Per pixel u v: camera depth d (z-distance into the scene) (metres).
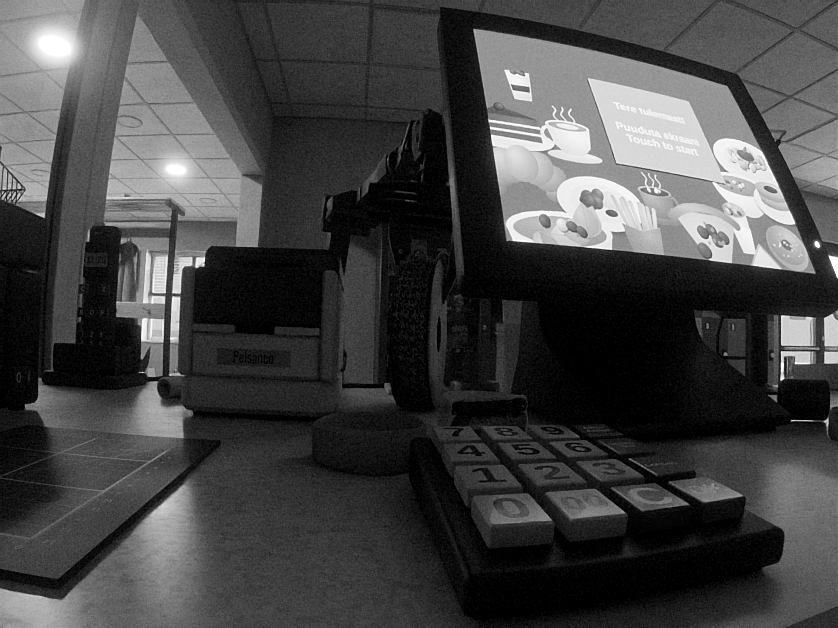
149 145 4.119
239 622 0.092
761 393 0.352
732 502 0.116
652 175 0.377
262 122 3.313
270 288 0.369
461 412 0.310
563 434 0.188
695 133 0.413
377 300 3.232
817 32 2.037
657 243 0.344
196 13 1.782
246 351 0.364
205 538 0.135
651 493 0.124
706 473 0.218
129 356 0.530
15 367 0.279
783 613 0.087
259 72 3.011
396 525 0.160
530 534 0.108
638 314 0.447
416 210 0.538
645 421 0.307
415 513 0.173
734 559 0.104
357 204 0.790
